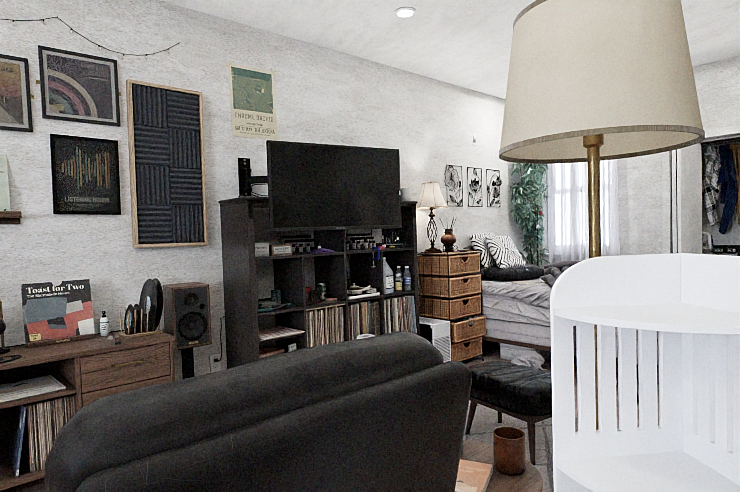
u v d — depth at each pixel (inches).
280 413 23.86
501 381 104.94
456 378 30.60
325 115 153.34
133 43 115.47
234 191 132.87
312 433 23.18
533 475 52.25
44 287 100.88
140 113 114.93
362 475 26.12
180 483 19.00
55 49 104.28
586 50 32.70
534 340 167.50
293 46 145.29
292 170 120.88
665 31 32.43
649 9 32.29
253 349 119.17
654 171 194.91
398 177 136.45
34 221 102.61
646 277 26.26
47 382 95.60
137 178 114.63
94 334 104.22
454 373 30.72
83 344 98.05
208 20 127.73
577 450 26.22
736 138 189.39
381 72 169.41
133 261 115.71
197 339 114.37
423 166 184.20
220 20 129.94
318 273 148.10
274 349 129.76
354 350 28.97
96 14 110.21
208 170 127.93
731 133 175.09
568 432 26.14
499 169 218.13
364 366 28.34
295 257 127.40
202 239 125.13
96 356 93.71
